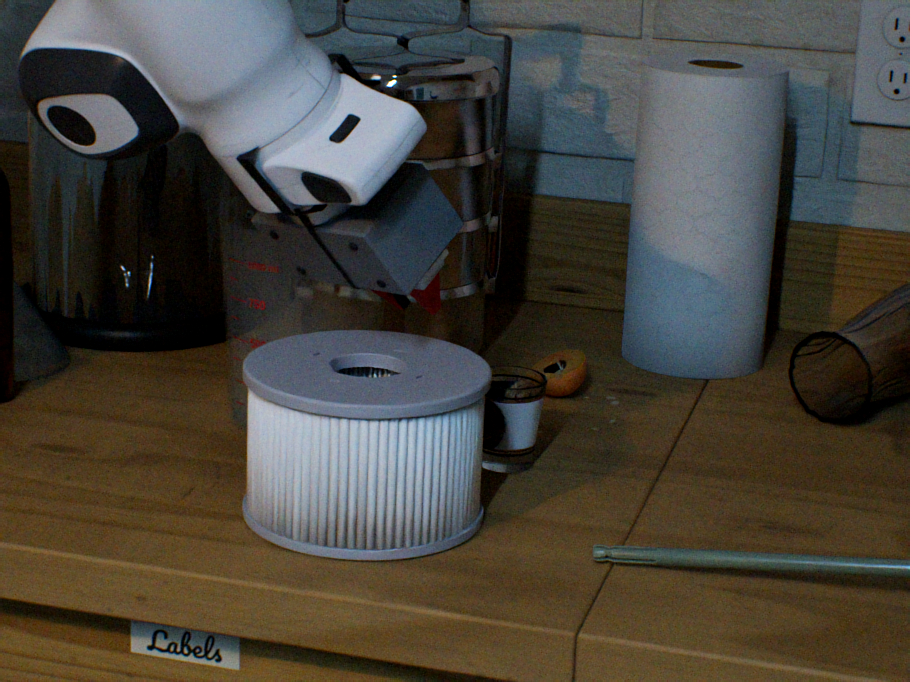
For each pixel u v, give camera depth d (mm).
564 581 1162
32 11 1799
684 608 1133
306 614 1139
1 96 1834
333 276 1239
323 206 1180
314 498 1173
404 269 1190
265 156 1151
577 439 1396
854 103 1616
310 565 1169
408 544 1183
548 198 1698
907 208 1636
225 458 1331
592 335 1637
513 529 1234
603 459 1359
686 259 1513
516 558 1192
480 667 1118
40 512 1229
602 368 1553
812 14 1615
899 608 1146
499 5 1683
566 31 1678
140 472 1300
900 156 1627
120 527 1212
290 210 1164
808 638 1102
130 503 1249
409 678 1180
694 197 1499
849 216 1651
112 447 1342
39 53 1162
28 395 1436
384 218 1176
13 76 1821
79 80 1144
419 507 1179
